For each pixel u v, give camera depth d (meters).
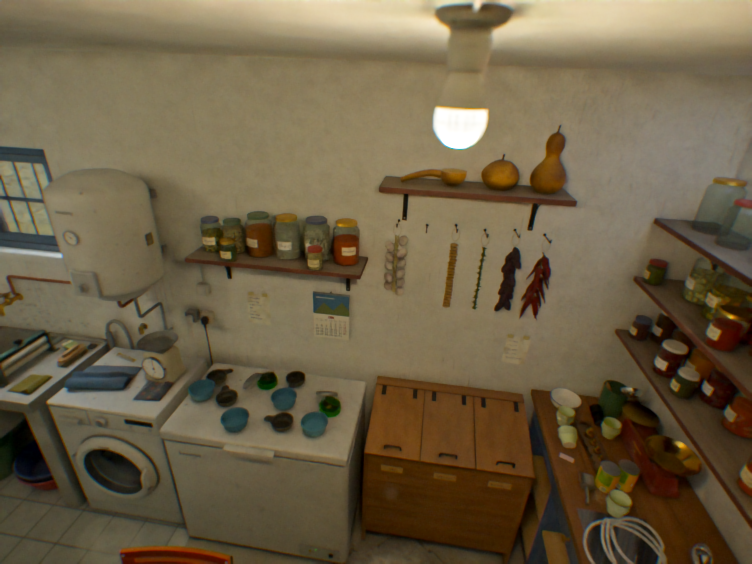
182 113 1.884
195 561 1.488
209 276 2.253
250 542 2.229
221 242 1.887
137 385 2.204
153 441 2.087
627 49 0.777
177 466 2.034
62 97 1.934
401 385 2.300
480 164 1.792
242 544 2.249
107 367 2.313
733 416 1.407
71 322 2.550
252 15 0.544
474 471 1.985
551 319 2.063
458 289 2.067
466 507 2.102
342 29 0.654
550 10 0.420
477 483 2.017
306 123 1.824
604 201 1.783
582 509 1.618
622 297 1.960
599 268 1.914
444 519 2.169
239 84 1.793
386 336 2.253
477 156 1.779
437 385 2.312
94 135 1.993
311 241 1.911
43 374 2.257
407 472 2.055
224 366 2.375
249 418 2.022
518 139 1.726
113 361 2.378
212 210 2.076
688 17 0.427
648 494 1.691
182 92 1.843
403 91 1.711
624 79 1.579
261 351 2.429
